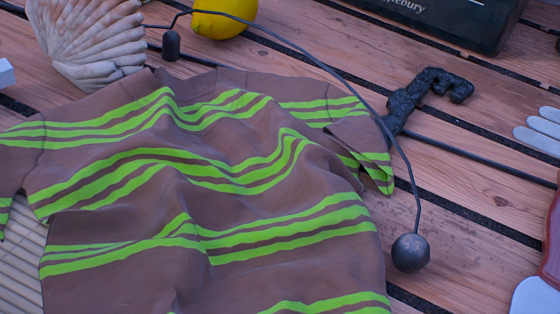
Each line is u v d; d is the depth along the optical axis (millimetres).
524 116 645
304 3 732
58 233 478
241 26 652
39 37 600
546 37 743
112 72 570
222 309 456
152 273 446
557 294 497
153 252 451
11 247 475
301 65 658
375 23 723
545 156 611
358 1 732
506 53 713
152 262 448
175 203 479
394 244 494
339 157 560
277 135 548
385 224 534
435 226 539
